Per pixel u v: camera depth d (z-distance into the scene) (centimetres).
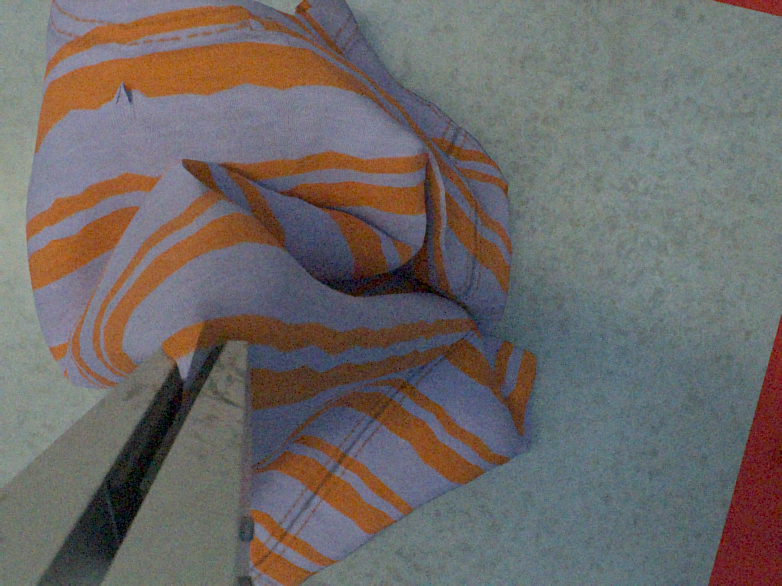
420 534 27.1
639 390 26.8
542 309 26.3
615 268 26.2
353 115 16.6
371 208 18.8
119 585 5.9
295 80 16.2
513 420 25.8
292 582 25.9
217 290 10.7
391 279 24.0
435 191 19.1
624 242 26.1
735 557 27.6
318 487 25.5
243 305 10.7
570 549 27.4
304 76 16.2
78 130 16.4
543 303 26.3
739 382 26.9
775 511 27.5
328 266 17.9
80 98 16.2
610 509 27.2
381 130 16.8
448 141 25.2
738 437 27.1
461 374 24.0
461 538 27.2
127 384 8.9
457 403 24.4
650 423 26.9
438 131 25.1
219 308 10.3
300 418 15.2
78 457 7.5
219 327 10.1
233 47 15.8
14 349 25.8
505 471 26.9
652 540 27.4
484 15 25.1
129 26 15.9
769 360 26.8
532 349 26.4
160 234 12.8
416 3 24.9
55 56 17.1
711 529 27.5
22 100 24.8
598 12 25.2
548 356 26.5
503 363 25.8
